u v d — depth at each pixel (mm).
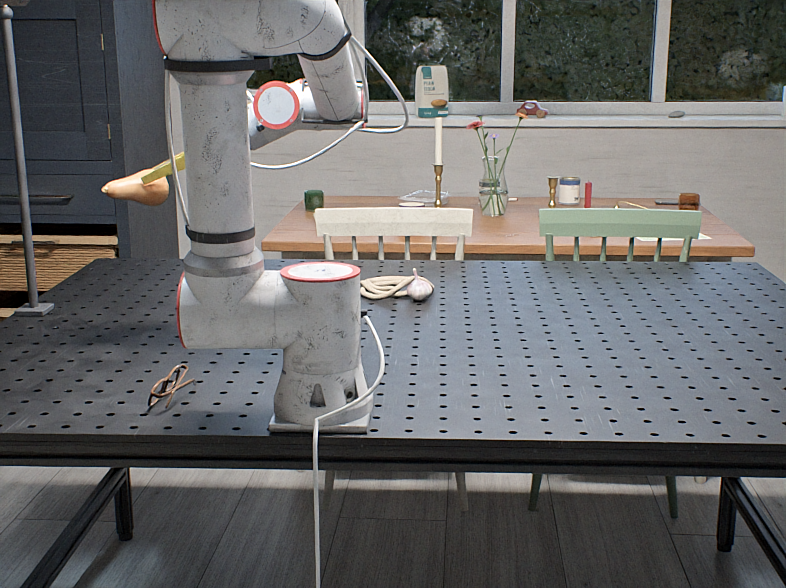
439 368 1756
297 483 3112
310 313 1444
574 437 1457
